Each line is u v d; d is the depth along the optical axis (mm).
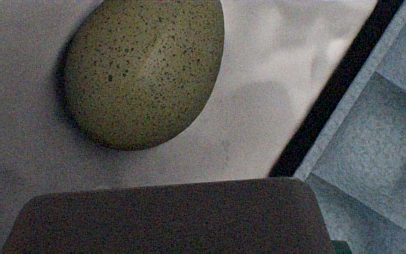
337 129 387
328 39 419
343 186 397
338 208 418
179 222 93
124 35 363
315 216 93
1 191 426
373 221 404
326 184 394
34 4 419
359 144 418
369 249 410
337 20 418
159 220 93
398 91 393
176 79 366
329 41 419
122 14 368
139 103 365
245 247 86
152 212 96
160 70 363
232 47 419
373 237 407
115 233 91
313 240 87
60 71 422
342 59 419
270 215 93
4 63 422
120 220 94
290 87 421
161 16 366
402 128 416
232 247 86
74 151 424
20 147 425
